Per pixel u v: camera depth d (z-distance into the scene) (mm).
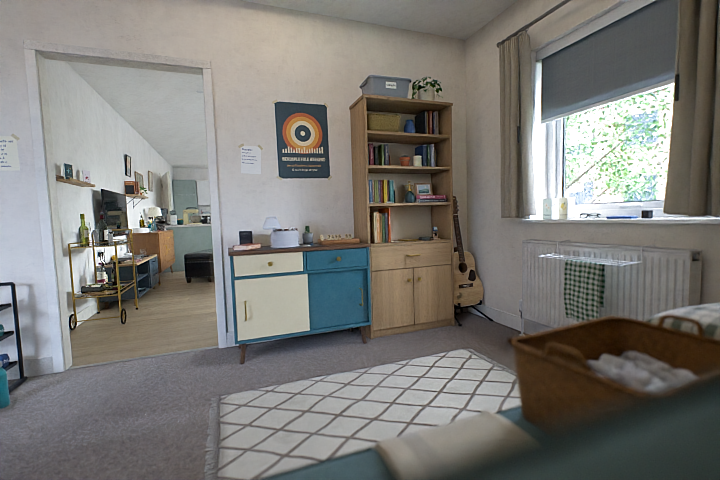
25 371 2226
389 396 1839
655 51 1911
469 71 3226
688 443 145
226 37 2545
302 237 2726
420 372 2109
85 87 3902
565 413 778
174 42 2432
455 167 3293
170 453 1448
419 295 2847
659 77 1899
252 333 2307
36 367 2244
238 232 2645
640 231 1958
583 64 2294
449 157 2892
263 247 2500
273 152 2704
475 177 3225
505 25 2795
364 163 2646
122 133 5243
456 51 3230
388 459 754
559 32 2358
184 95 4456
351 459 769
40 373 2253
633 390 639
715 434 151
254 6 2601
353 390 1915
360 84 2922
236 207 2631
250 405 1793
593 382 707
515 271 2833
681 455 140
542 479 127
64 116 3340
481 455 137
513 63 2520
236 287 2257
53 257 2244
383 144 2835
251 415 1702
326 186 2866
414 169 2820
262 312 2323
